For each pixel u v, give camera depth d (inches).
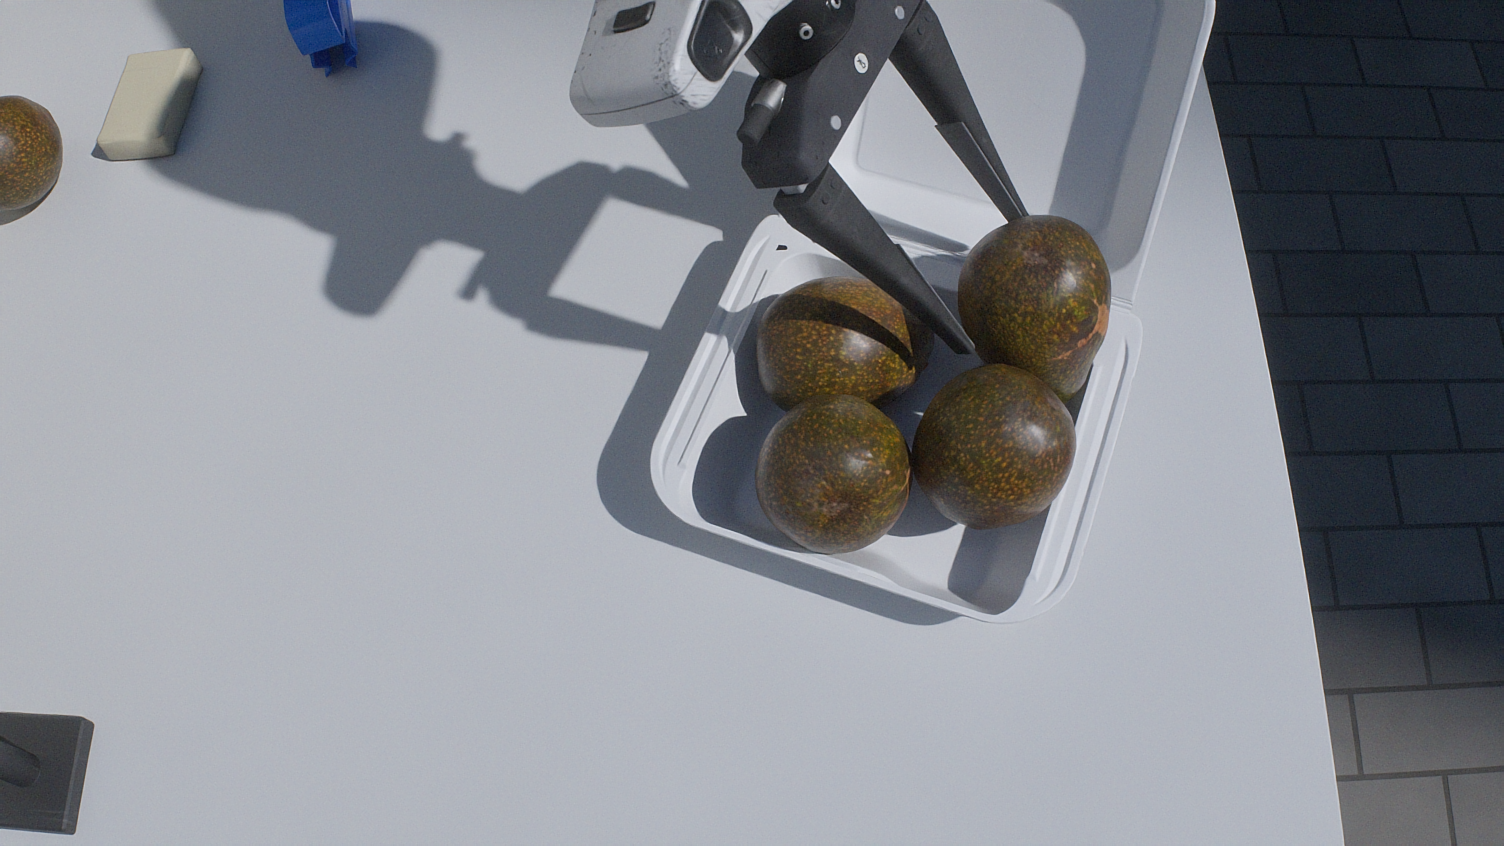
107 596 25.50
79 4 34.24
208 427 27.22
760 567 24.84
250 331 28.31
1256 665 23.19
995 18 24.76
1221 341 26.39
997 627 23.94
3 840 23.16
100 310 28.97
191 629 25.04
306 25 29.32
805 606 24.41
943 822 22.35
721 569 24.88
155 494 26.55
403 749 23.63
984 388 21.76
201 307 28.74
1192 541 24.42
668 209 28.96
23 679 24.75
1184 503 24.79
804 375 23.78
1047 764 22.68
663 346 27.29
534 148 30.10
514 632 24.58
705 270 28.11
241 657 24.69
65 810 22.93
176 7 33.69
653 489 25.77
